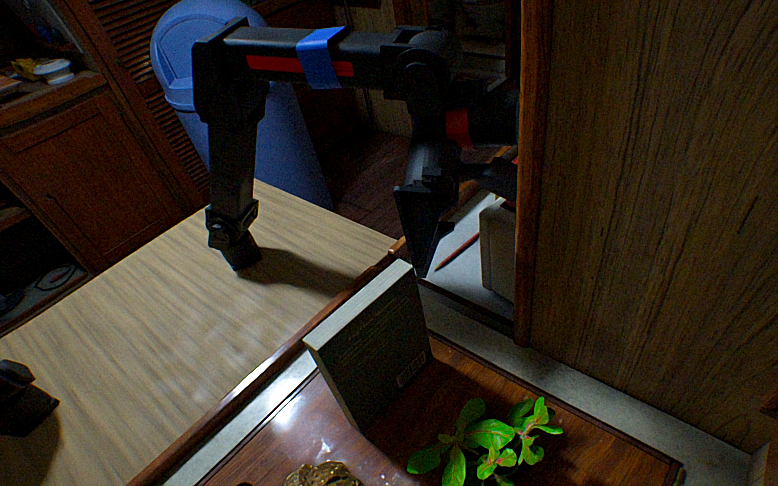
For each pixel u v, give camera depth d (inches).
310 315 28.32
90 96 66.21
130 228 78.17
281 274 31.52
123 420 24.79
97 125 68.10
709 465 18.32
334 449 21.37
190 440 22.20
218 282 31.97
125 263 35.33
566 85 13.22
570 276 18.40
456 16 127.62
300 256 32.60
